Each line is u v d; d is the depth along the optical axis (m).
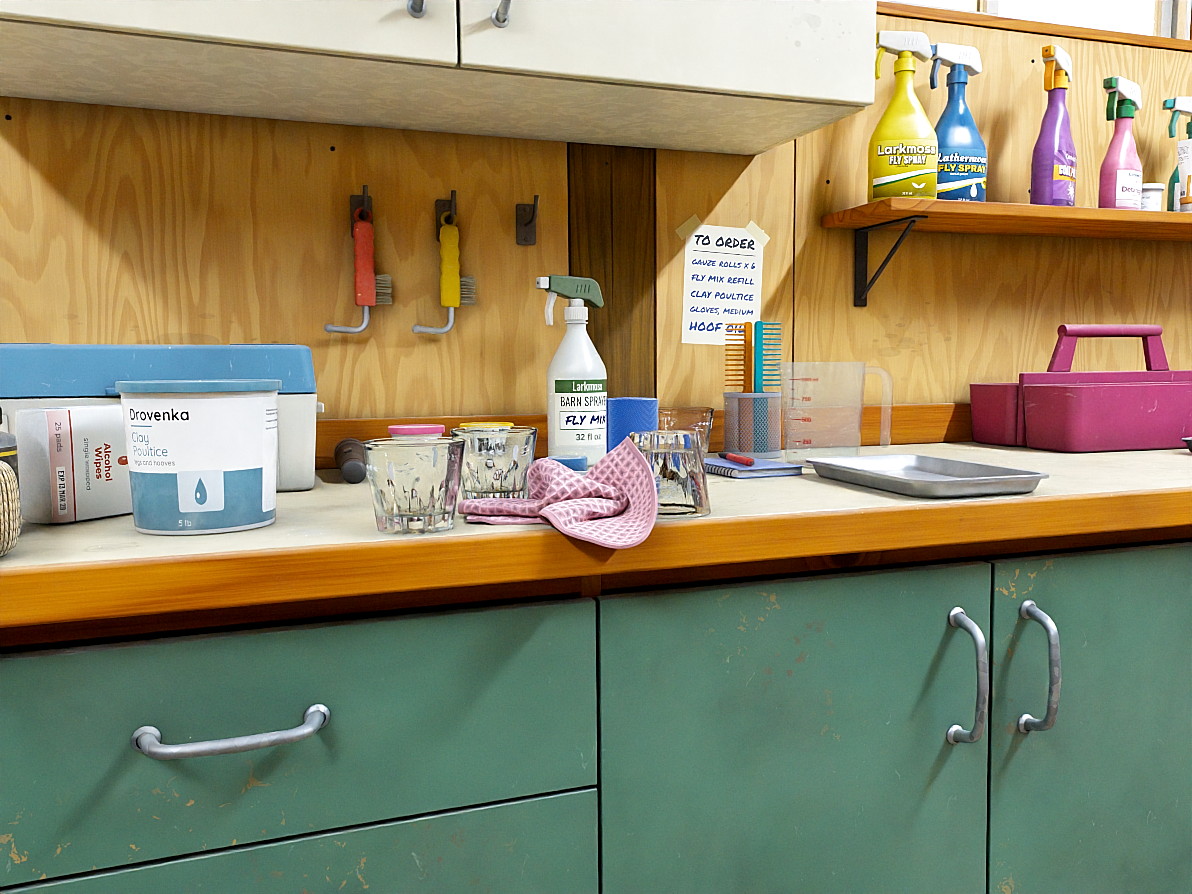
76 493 0.907
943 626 1.024
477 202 1.424
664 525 0.874
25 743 0.739
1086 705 1.100
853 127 1.630
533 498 0.974
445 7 1.078
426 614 0.844
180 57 1.060
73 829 0.755
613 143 1.474
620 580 0.916
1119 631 1.108
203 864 0.789
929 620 1.018
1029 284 1.779
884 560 1.017
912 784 1.026
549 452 1.383
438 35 1.078
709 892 0.951
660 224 1.525
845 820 1.000
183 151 1.288
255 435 0.858
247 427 0.849
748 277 1.583
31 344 1.016
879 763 1.009
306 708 0.807
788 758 0.971
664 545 0.874
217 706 0.783
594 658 0.892
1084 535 1.107
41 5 0.949
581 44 1.134
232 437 0.839
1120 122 1.656
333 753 0.817
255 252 1.327
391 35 1.061
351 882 0.831
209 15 0.999
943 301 1.718
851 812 1.002
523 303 1.459
